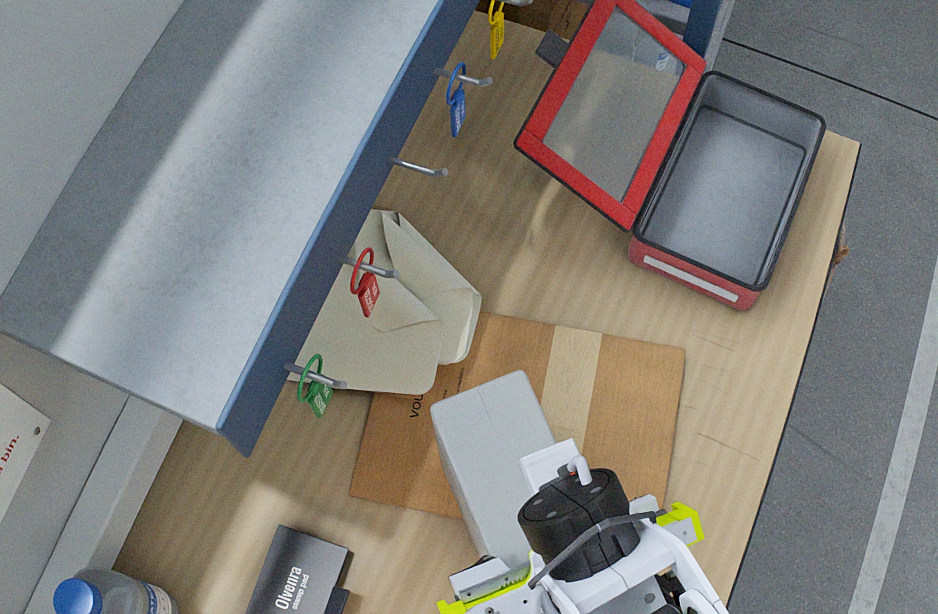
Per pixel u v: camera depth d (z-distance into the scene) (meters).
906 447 1.819
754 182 1.061
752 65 2.161
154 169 0.703
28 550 0.817
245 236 0.680
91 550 0.860
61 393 0.796
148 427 0.905
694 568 0.497
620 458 0.948
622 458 0.947
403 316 0.960
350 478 0.948
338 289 0.994
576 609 0.493
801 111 1.025
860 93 2.133
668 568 0.910
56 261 0.676
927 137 2.088
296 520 0.933
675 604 0.558
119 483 0.884
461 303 0.963
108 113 0.723
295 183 0.696
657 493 0.934
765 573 1.736
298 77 0.731
